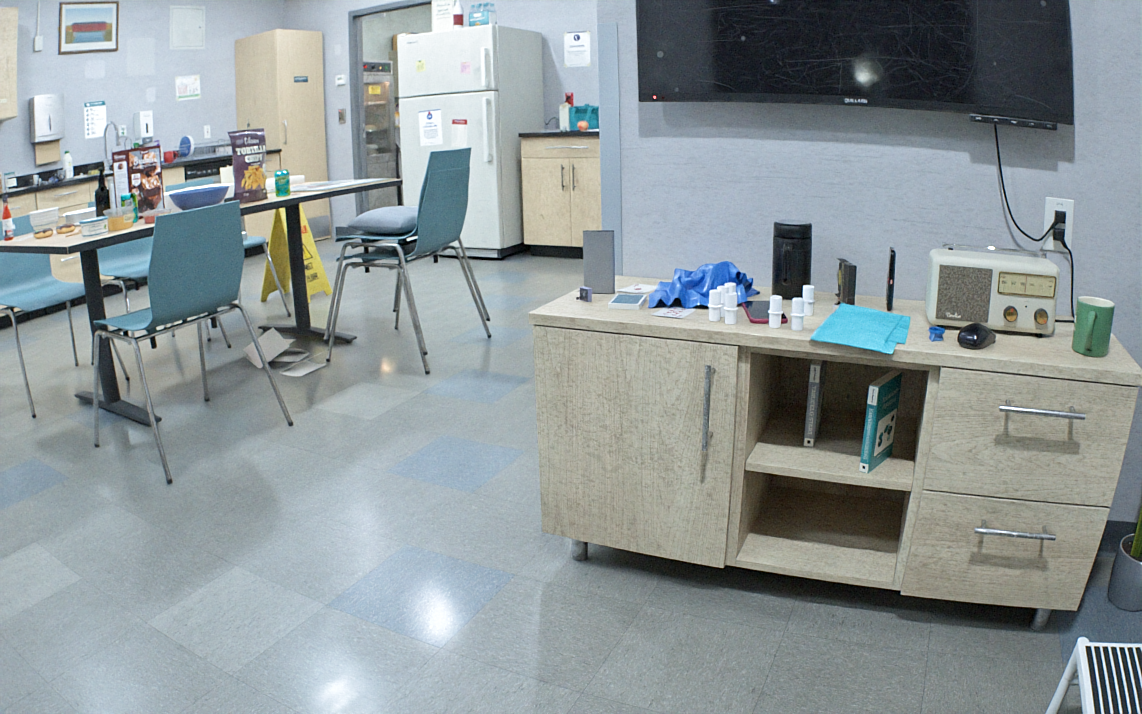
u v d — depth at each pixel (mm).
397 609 1518
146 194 2597
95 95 4928
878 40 1381
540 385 1564
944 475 1239
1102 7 1184
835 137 1548
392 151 7528
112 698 1129
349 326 3794
